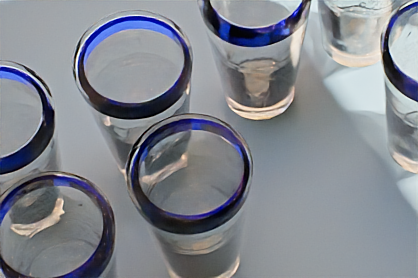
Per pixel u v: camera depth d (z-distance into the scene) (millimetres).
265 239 994
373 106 1055
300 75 1074
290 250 989
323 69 1076
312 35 1095
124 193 1020
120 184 1025
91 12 1117
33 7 1122
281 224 1001
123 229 1003
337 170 1024
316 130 1045
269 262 984
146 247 994
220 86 1071
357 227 997
